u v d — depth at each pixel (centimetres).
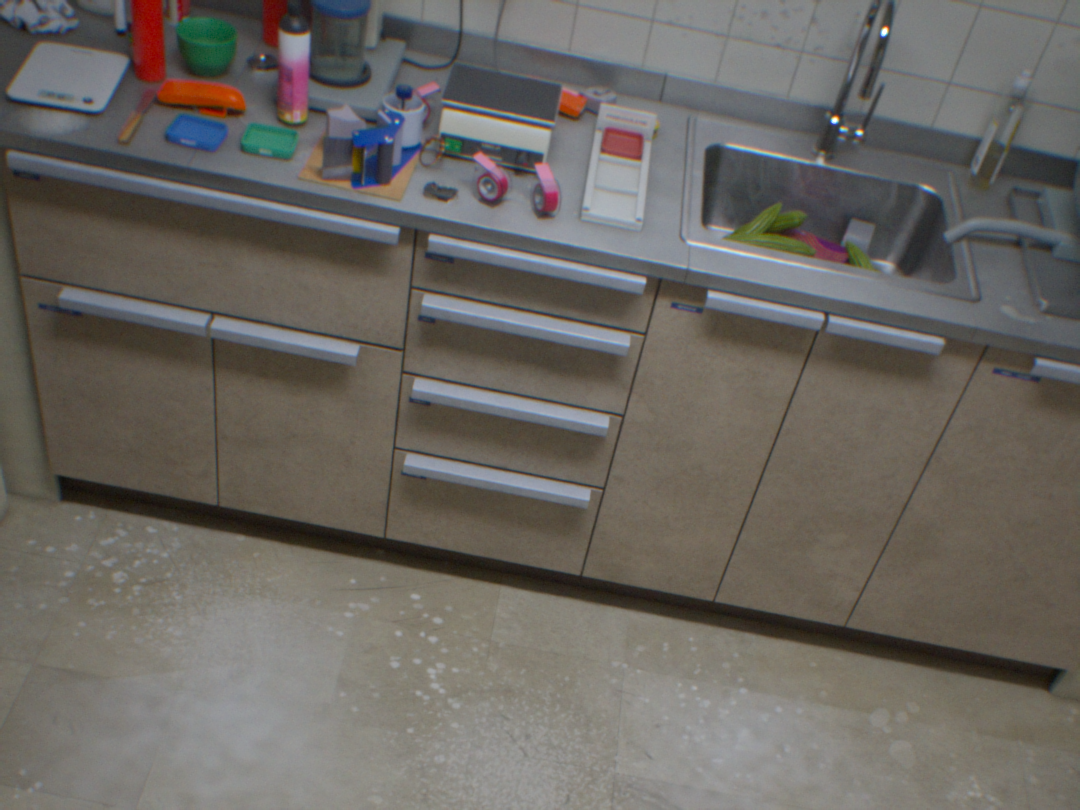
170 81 236.4
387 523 284.1
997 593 278.2
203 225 234.3
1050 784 284.5
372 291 240.5
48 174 226.5
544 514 276.7
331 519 285.2
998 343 230.8
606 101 255.4
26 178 231.2
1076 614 280.1
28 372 266.8
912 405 245.1
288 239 234.4
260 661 273.4
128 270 243.3
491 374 251.3
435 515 280.6
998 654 292.0
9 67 236.4
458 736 268.6
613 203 235.7
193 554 290.1
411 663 279.3
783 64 257.9
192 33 244.3
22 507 291.5
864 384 242.9
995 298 236.2
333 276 239.1
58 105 227.7
